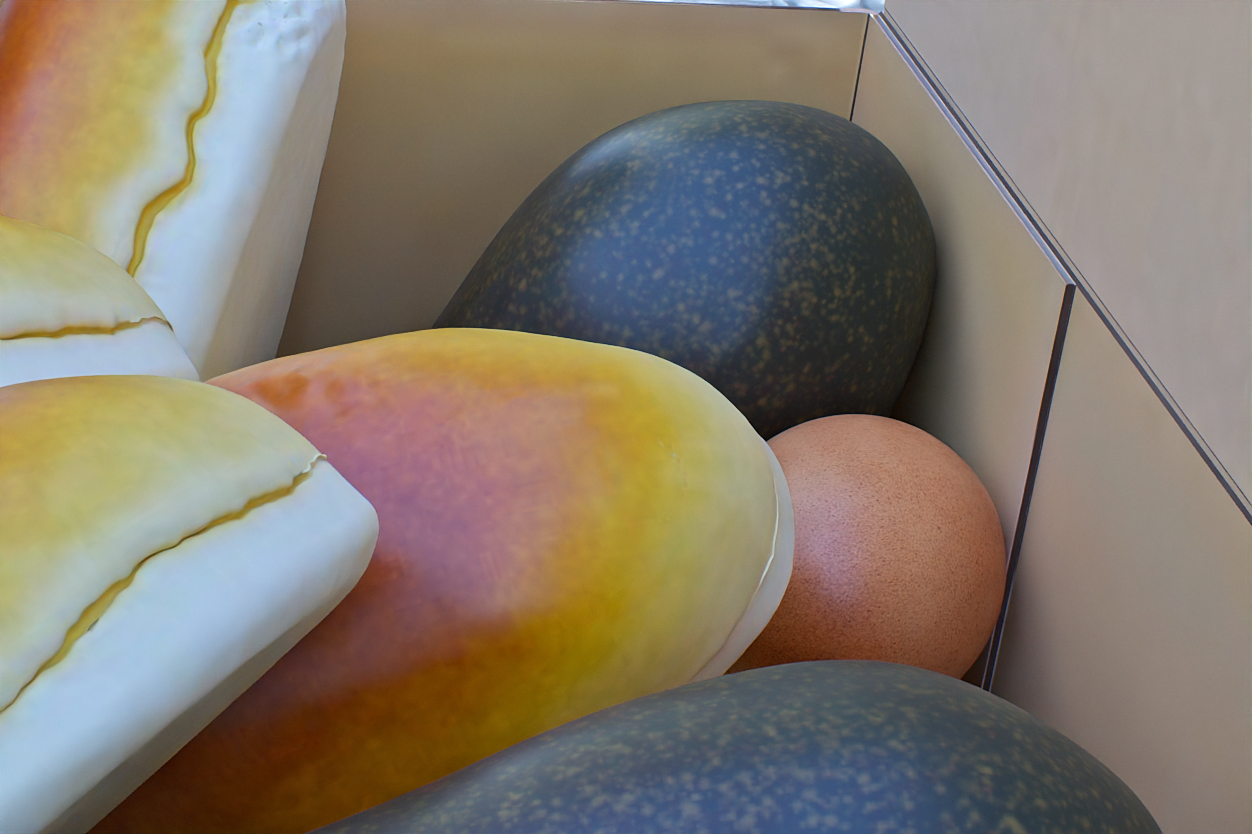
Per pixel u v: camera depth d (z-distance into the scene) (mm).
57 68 467
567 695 388
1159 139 428
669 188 476
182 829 390
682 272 471
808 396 477
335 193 531
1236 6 407
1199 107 416
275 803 387
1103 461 443
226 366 479
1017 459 469
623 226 475
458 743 387
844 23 536
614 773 330
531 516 385
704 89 536
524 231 487
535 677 385
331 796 388
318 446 391
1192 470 415
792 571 442
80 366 415
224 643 336
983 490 467
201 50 469
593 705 390
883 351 483
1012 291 472
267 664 368
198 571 338
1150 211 430
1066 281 456
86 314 419
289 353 543
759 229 472
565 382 395
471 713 385
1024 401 467
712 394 404
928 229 493
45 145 464
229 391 367
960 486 459
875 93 532
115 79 465
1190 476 416
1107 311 443
